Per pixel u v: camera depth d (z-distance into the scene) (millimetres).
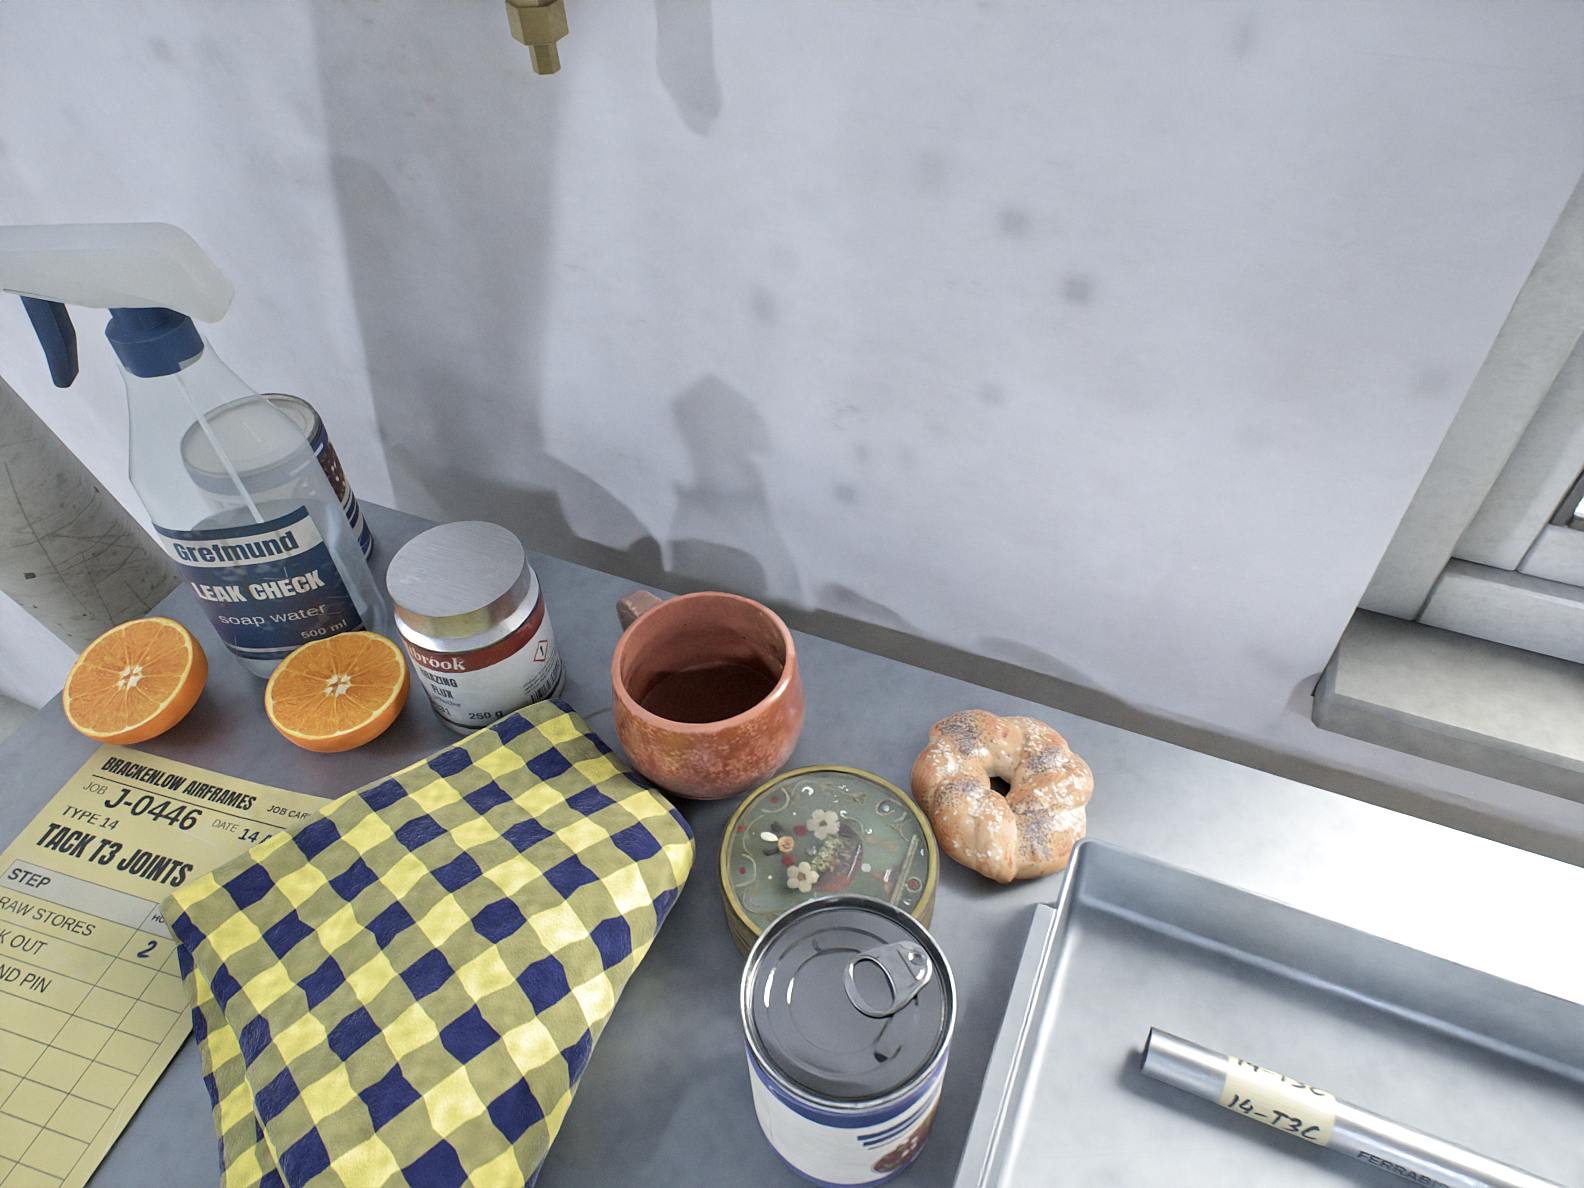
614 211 565
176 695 568
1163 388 508
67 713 573
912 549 648
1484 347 439
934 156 475
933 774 531
